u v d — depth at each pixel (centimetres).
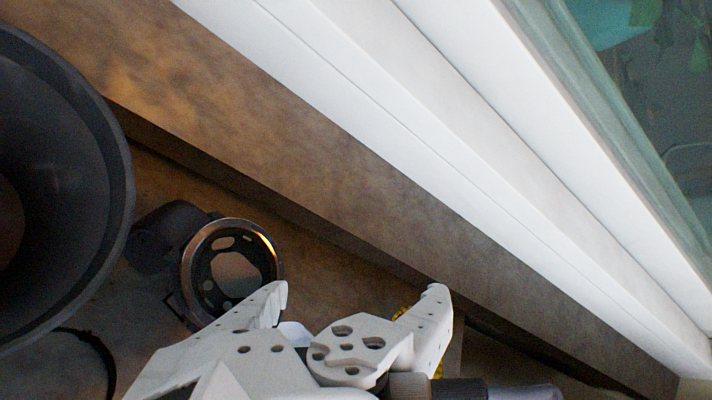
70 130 15.8
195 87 20.9
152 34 19.6
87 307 20.8
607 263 38.5
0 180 19.0
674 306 52.1
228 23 20.5
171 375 11.1
